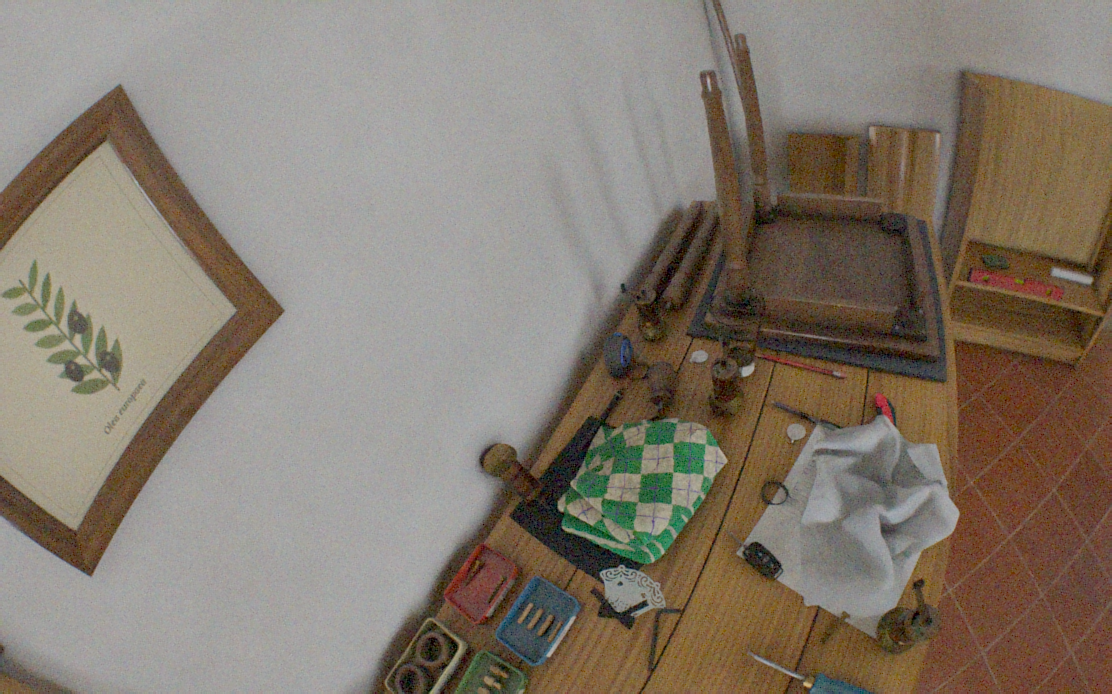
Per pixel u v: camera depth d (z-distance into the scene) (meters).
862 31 0.950
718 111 0.505
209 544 0.318
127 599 0.227
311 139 0.360
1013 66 0.656
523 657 0.470
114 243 0.216
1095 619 0.374
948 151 1.045
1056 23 0.427
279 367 0.380
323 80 0.350
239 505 0.349
